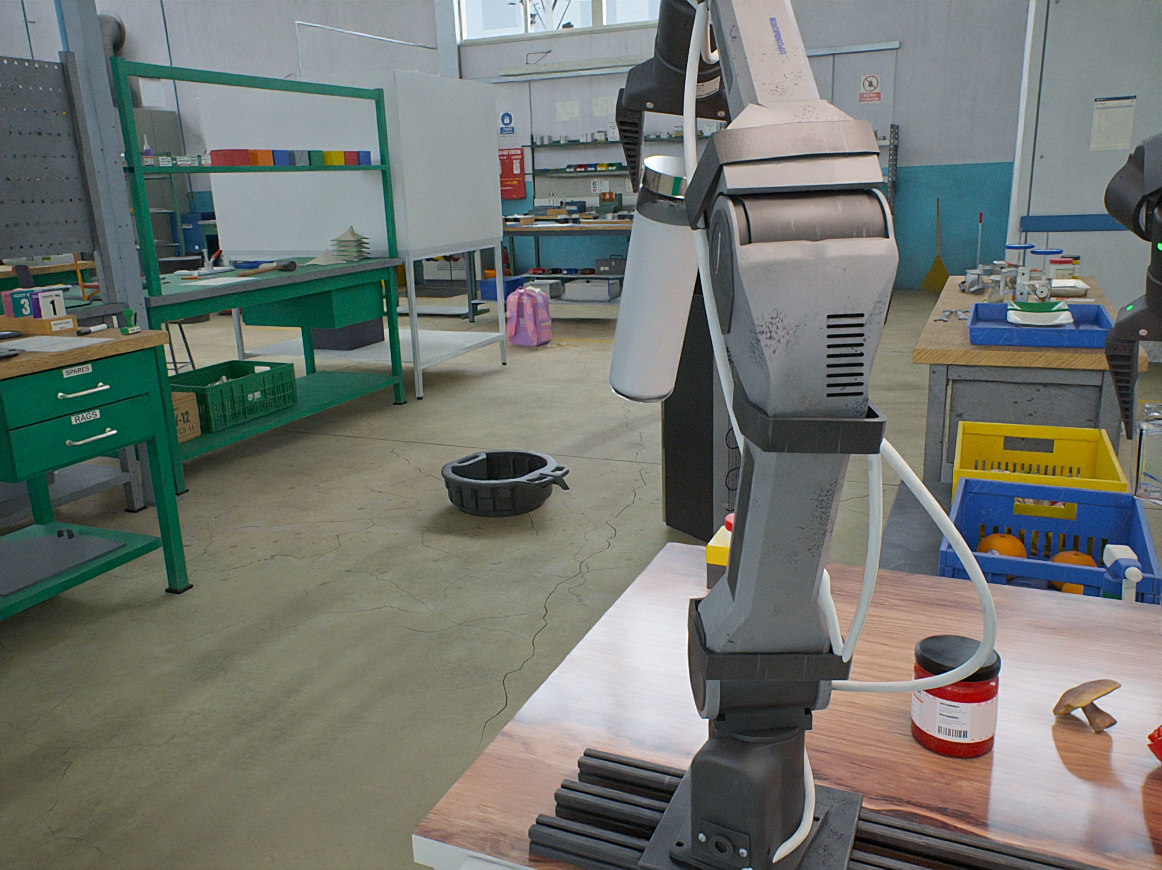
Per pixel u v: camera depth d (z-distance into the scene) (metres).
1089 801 0.724
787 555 0.543
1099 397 2.402
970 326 2.480
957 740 0.772
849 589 1.091
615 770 0.746
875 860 0.640
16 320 2.978
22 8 13.302
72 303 3.732
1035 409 2.482
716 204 0.503
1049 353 2.366
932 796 0.734
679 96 0.735
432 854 0.709
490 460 4.013
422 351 6.009
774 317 0.470
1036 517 1.824
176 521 3.079
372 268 5.190
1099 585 1.440
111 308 3.689
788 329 0.472
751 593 0.562
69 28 3.533
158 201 12.684
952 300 3.295
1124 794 0.731
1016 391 2.489
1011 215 6.068
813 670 0.597
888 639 0.974
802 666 0.595
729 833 0.611
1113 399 2.361
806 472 0.505
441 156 5.696
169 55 12.553
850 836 0.654
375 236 5.522
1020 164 5.980
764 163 0.486
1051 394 2.458
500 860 0.684
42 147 3.417
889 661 0.931
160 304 3.900
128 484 3.885
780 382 0.475
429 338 6.492
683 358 3.260
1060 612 1.020
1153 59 5.590
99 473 3.873
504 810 0.734
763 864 0.609
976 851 0.646
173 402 4.230
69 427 2.691
